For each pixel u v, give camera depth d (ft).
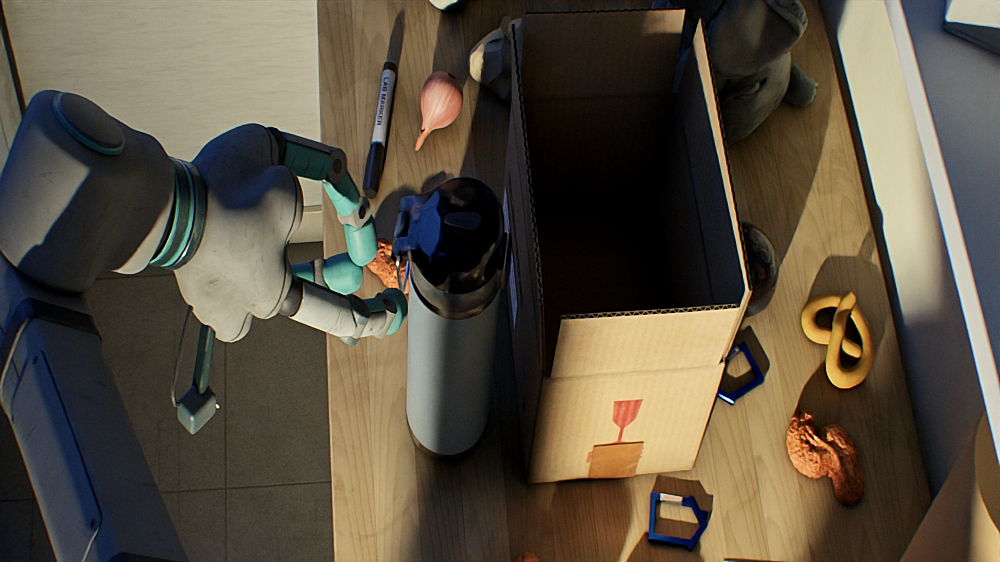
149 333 7.835
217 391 7.709
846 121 5.070
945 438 4.419
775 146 4.993
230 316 3.262
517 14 5.172
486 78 4.932
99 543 2.464
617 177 4.665
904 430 4.526
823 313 4.701
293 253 8.129
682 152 4.360
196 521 7.367
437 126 4.858
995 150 2.667
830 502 4.396
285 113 7.442
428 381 4.059
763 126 5.029
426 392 4.105
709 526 4.334
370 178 4.747
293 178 3.237
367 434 4.393
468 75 5.032
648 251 4.742
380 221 4.738
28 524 7.280
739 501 4.378
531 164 4.572
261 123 7.474
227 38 7.004
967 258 2.552
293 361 7.824
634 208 4.794
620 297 4.656
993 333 2.482
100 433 2.659
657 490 4.377
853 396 4.569
